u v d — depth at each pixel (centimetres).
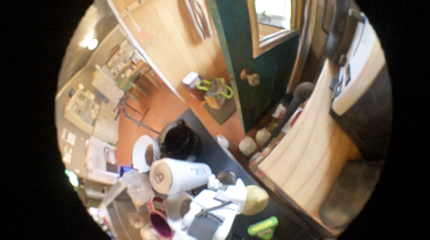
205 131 32.4
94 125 108.5
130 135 169.9
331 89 11.1
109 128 161.7
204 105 154.7
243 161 104.1
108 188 101.2
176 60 115.6
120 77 246.9
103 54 159.7
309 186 7.3
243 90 52.5
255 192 16.6
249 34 30.2
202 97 151.8
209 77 172.2
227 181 22.9
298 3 27.7
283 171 9.6
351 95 5.2
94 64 141.9
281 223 12.7
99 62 160.2
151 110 186.4
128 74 163.7
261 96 73.6
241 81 46.4
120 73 239.7
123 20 38.0
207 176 21.8
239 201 11.2
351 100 5.4
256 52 37.3
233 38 28.2
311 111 12.0
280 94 108.3
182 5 68.7
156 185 11.3
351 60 5.5
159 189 11.0
